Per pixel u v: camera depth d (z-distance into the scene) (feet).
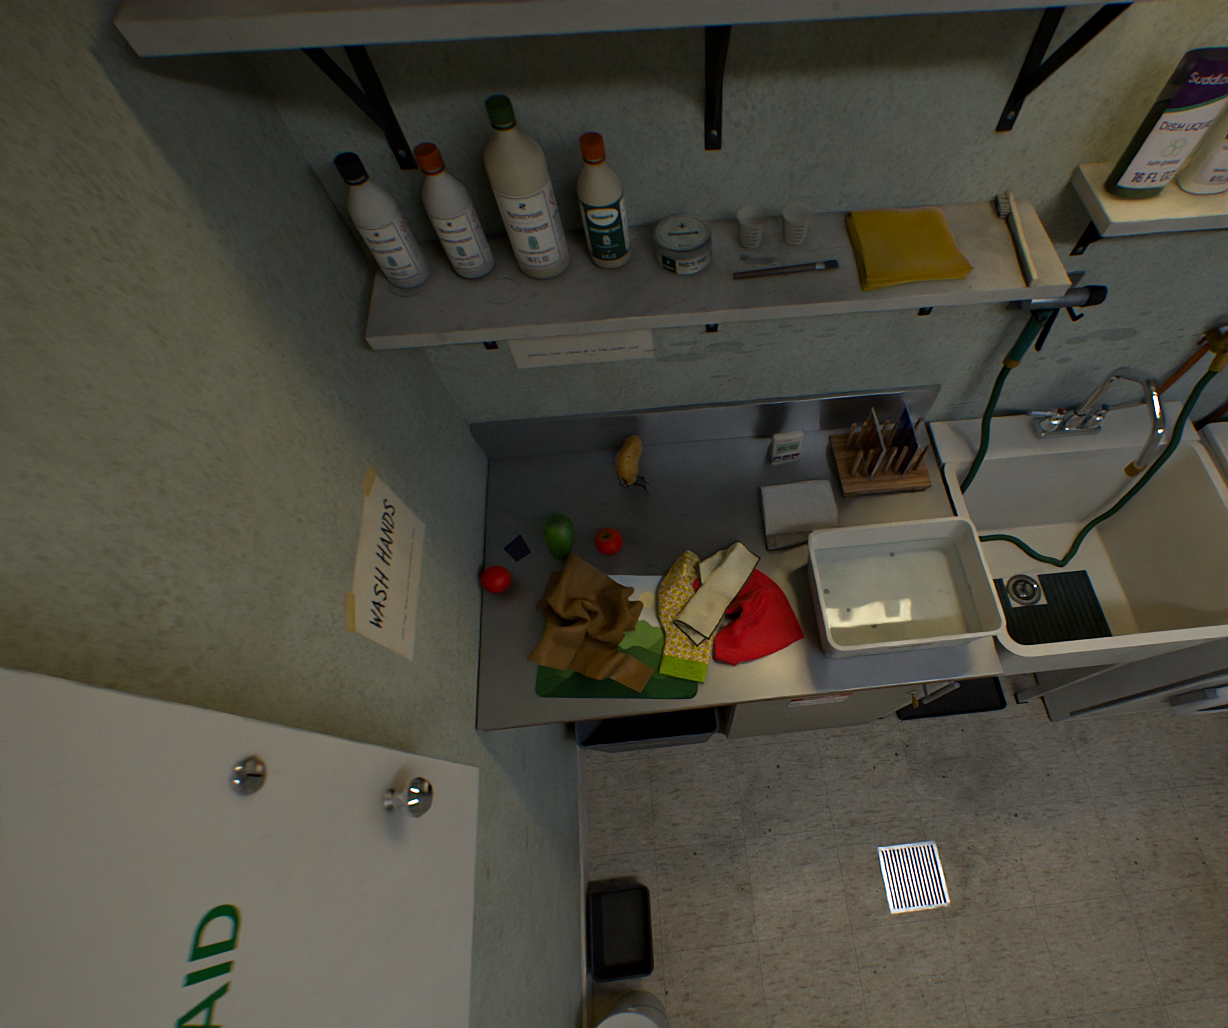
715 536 3.625
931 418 4.031
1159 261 2.983
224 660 1.518
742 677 3.272
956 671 3.289
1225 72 1.958
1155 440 3.195
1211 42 2.094
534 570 3.530
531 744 4.208
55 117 1.221
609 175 2.096
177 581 1.402
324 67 1.647
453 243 2.210
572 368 3.234
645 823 5.732
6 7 1.147
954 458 3.854
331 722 1.936
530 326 2.272
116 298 1.318
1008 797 5.836
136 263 1.378
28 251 1.141
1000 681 6.303
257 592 1.661
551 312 2.295
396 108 2.014
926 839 5.682
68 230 1.225
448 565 3.040
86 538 1.197
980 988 5.201
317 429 2.024
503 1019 3.157
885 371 3.534
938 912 5.435
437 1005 1.579
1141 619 4.438
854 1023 5.097
